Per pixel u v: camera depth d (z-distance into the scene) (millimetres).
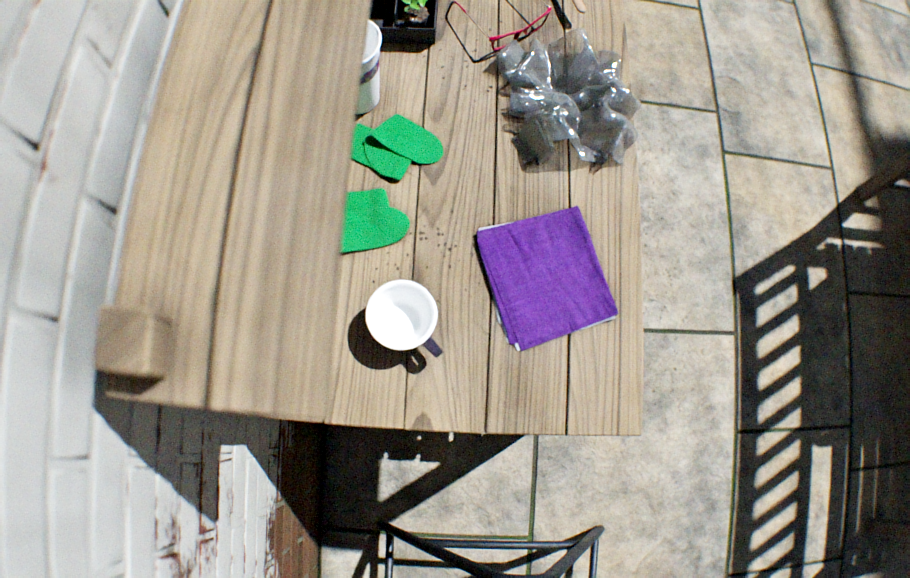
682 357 1820
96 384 515
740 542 1692
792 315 1859
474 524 1698
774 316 1857
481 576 1094
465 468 1734
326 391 477
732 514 1717
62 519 434
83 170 470
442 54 1038
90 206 493
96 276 508
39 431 411
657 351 1823
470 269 955
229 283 491
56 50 397
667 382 1802
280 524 1230
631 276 958
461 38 1047
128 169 561
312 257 498
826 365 1823
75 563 444
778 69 2074
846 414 1786
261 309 488
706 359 1820
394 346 866
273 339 483
